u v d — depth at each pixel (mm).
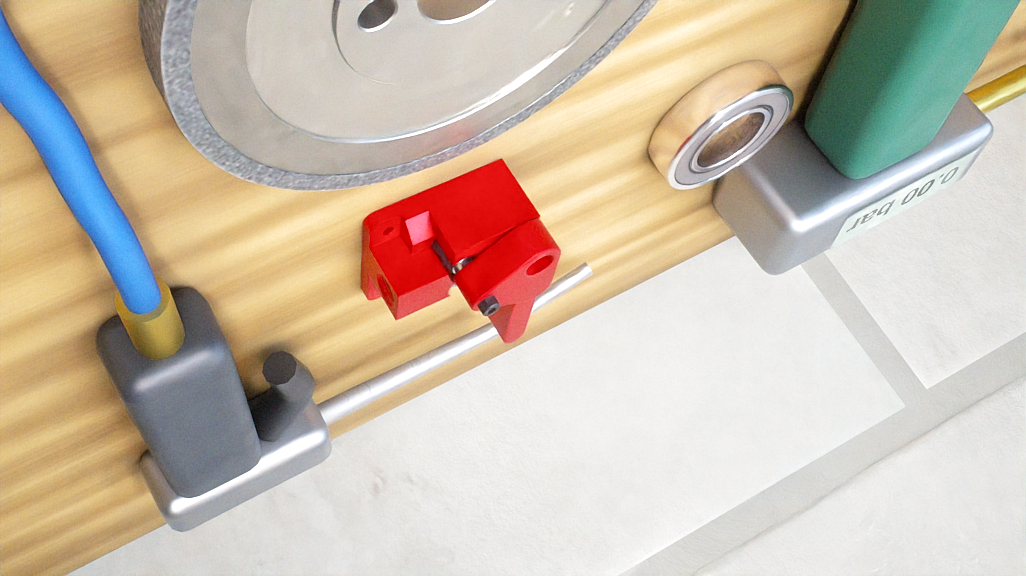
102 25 201
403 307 313
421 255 313
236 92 219
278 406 339
